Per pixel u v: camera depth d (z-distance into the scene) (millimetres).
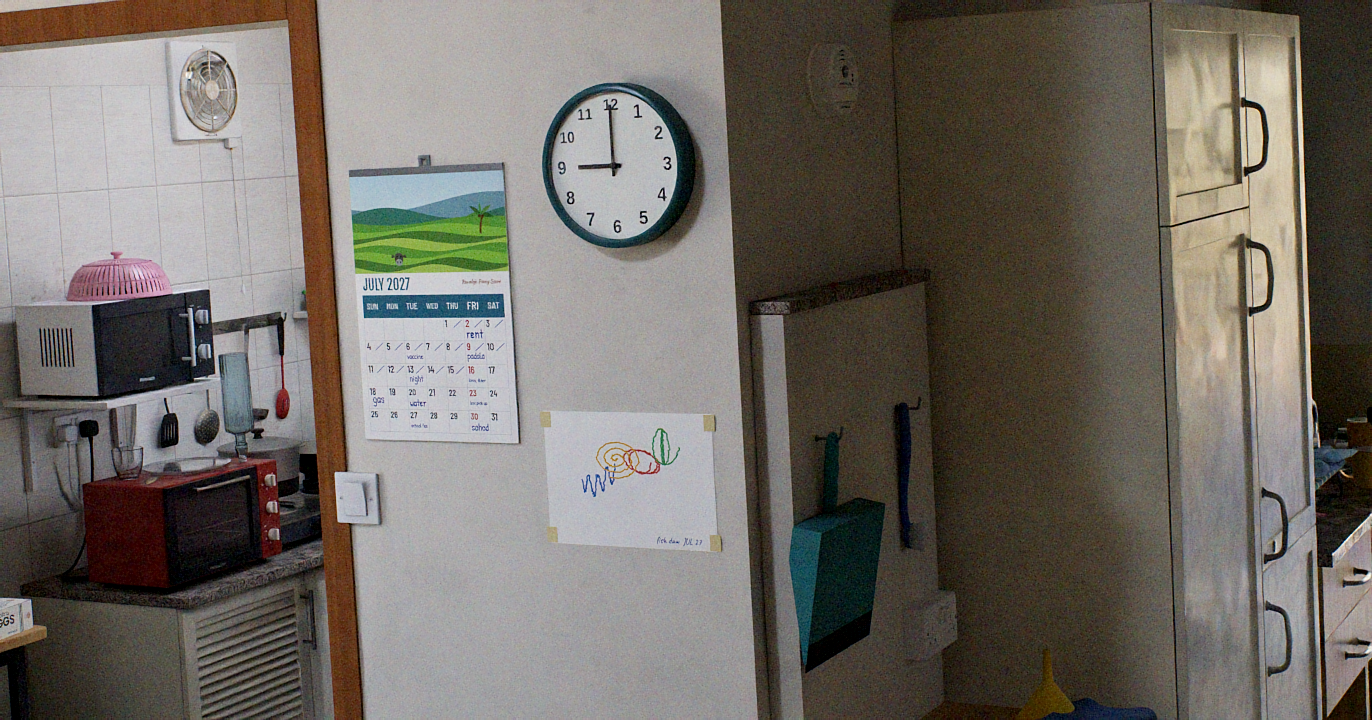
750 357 3125
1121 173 3450
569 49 3185
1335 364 6091
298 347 6746
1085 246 3491
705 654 3162
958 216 3594
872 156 3545
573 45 3181
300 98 3434
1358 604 4813
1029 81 3512
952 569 3657
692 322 3124
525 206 3248
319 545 6013
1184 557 3466
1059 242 3512
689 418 3139
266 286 6610
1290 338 4237
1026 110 3519
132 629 5499
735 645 3136
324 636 5938
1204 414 3626
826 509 3181
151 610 5461
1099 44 3449
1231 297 3808
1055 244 3515
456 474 3356
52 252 5806
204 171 6363
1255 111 3997
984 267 3580
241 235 6509
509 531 3316
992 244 3569
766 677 3157
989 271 3576
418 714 3435
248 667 5641
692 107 3092
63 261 5843
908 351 3524
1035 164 3520
